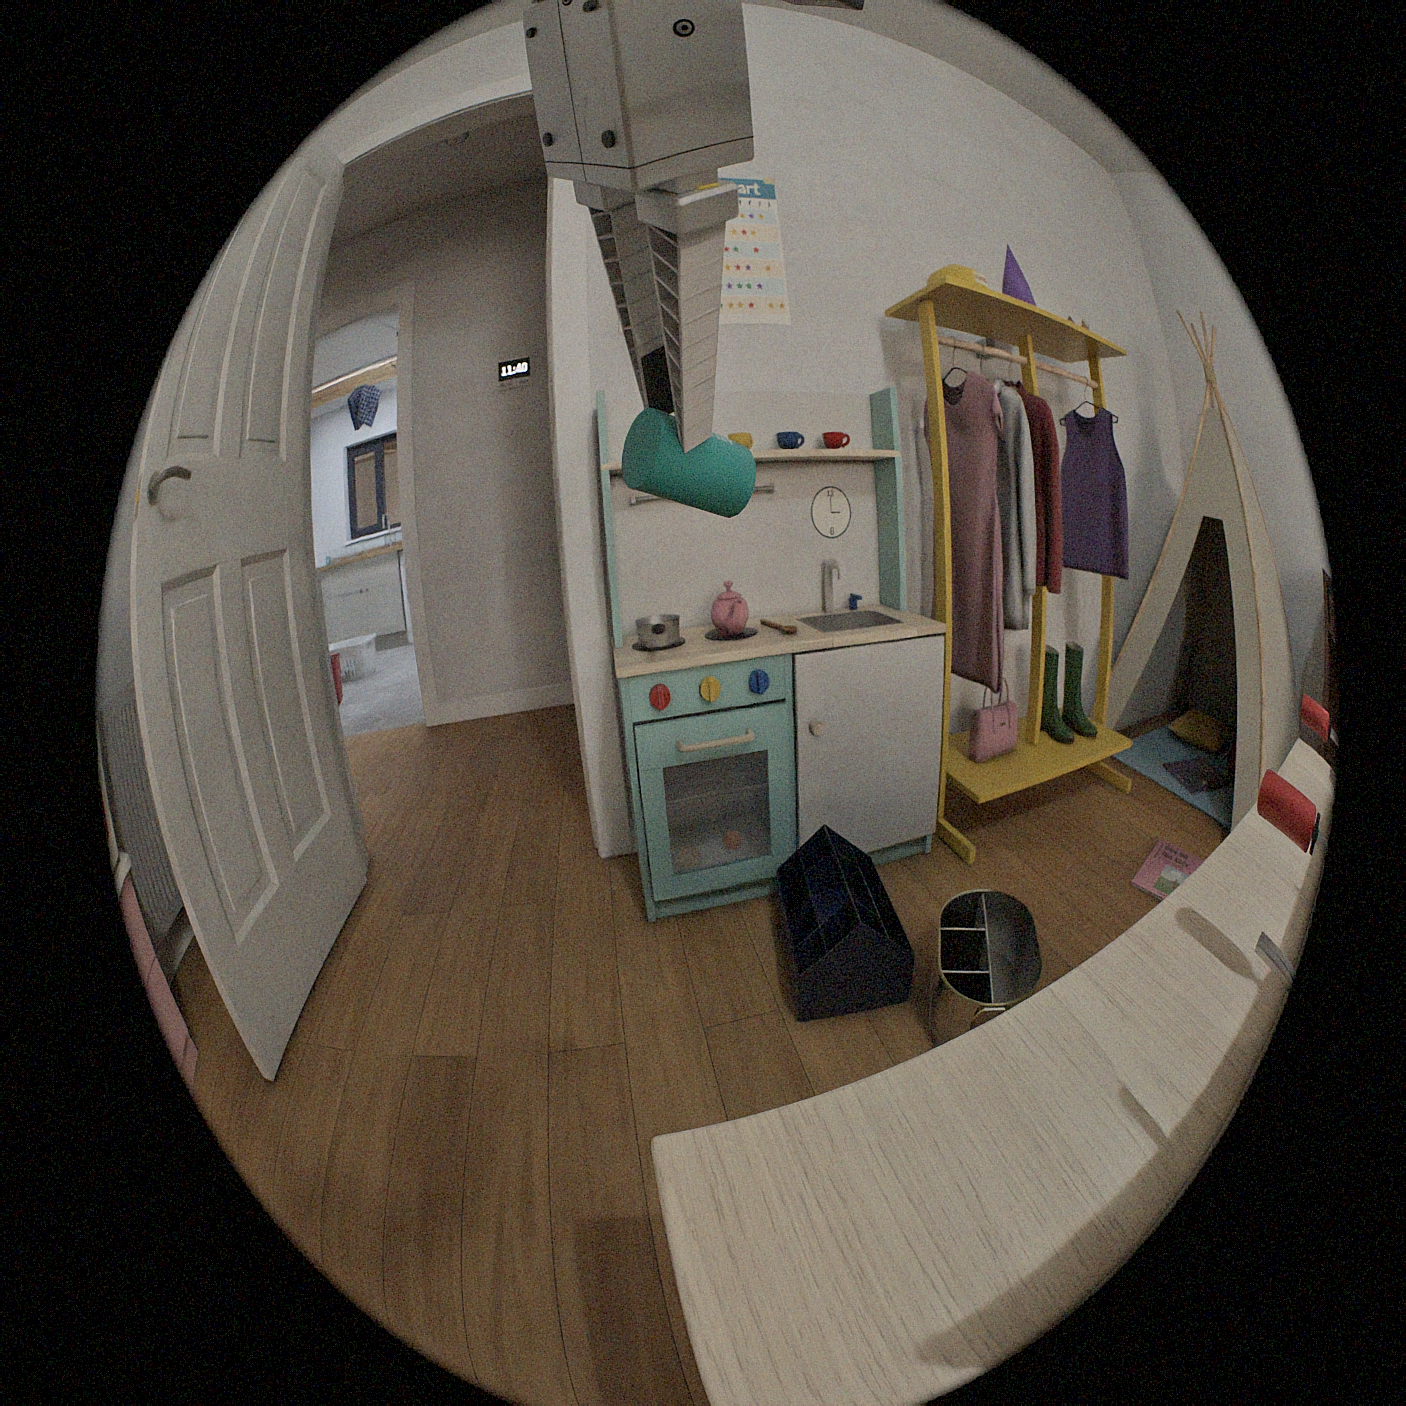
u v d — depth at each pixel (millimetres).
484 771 2155
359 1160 587
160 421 384
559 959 1155
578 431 1282
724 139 126
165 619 549
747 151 133
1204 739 1518
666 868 1226
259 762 905
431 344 2325
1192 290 1227
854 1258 141
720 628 1277
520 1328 387
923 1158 177
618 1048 924
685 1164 192
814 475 1417
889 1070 226
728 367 1340
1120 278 1512
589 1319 431
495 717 2795
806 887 1134
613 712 1455
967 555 1318
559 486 1304
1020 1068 204
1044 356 1516
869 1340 103
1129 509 1736
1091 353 1280
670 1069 877
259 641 941
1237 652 1076
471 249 2238
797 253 1297
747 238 1260
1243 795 986
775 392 1347
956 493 1320
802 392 1361
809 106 1168
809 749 1238
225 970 612
